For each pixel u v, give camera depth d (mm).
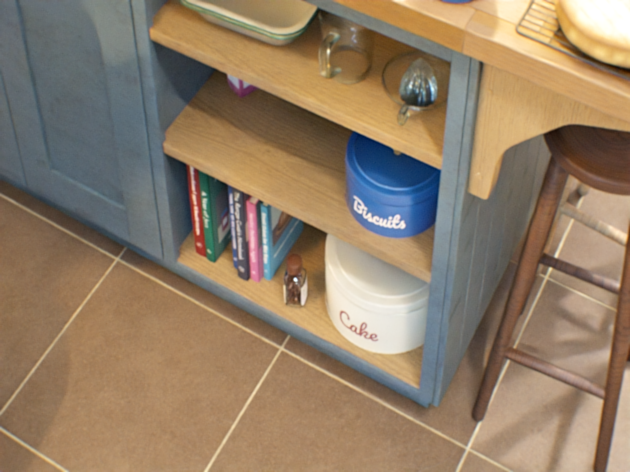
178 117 2166
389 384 2288
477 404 2216
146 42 1962
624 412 2255
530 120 1618
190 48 1917
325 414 2259
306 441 2221
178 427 2242
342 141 2122
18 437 2227
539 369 2089
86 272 2488
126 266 2498
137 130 2126
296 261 2193
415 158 1959
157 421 2250
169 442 2220
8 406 2272
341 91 1844
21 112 2313
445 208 1800
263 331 2387
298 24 1861
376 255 1974
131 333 2385
